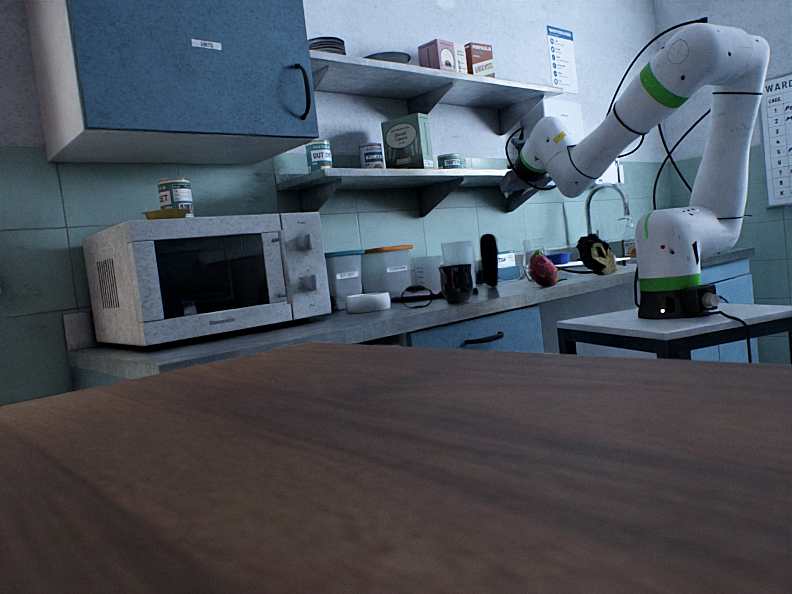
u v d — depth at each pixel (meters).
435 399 0.430
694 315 1.403
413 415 0.394
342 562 0.210
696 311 1.389
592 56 3.083
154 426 0.448
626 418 0.335
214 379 0.628
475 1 2.533
